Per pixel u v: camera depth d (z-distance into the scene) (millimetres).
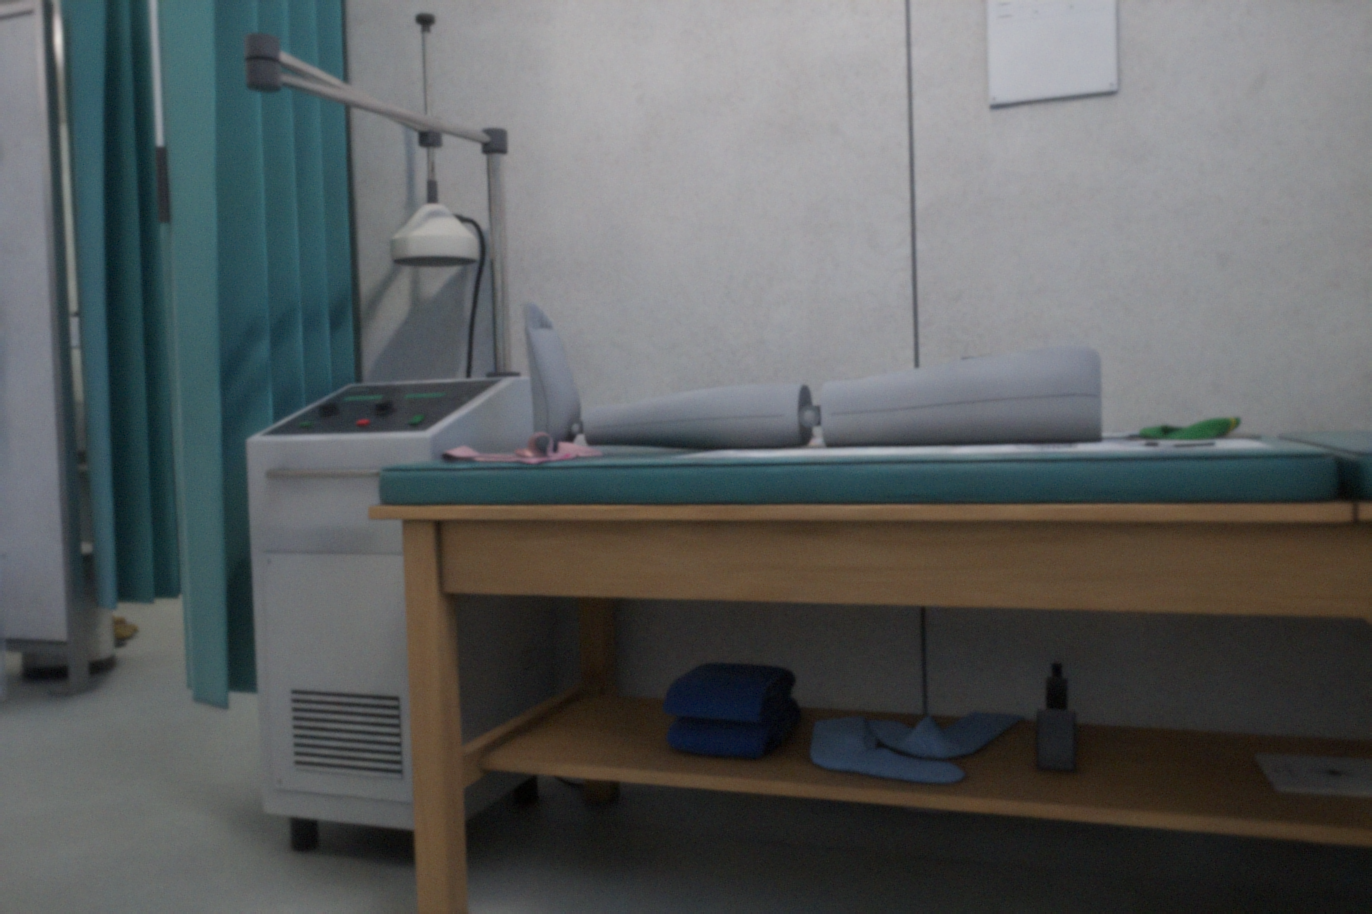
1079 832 2003
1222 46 1922
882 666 2165
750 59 2199
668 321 2280
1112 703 2028
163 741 2771
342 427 1984
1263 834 1406
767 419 1749
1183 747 1710
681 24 2243
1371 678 1890
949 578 1417
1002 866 1868
